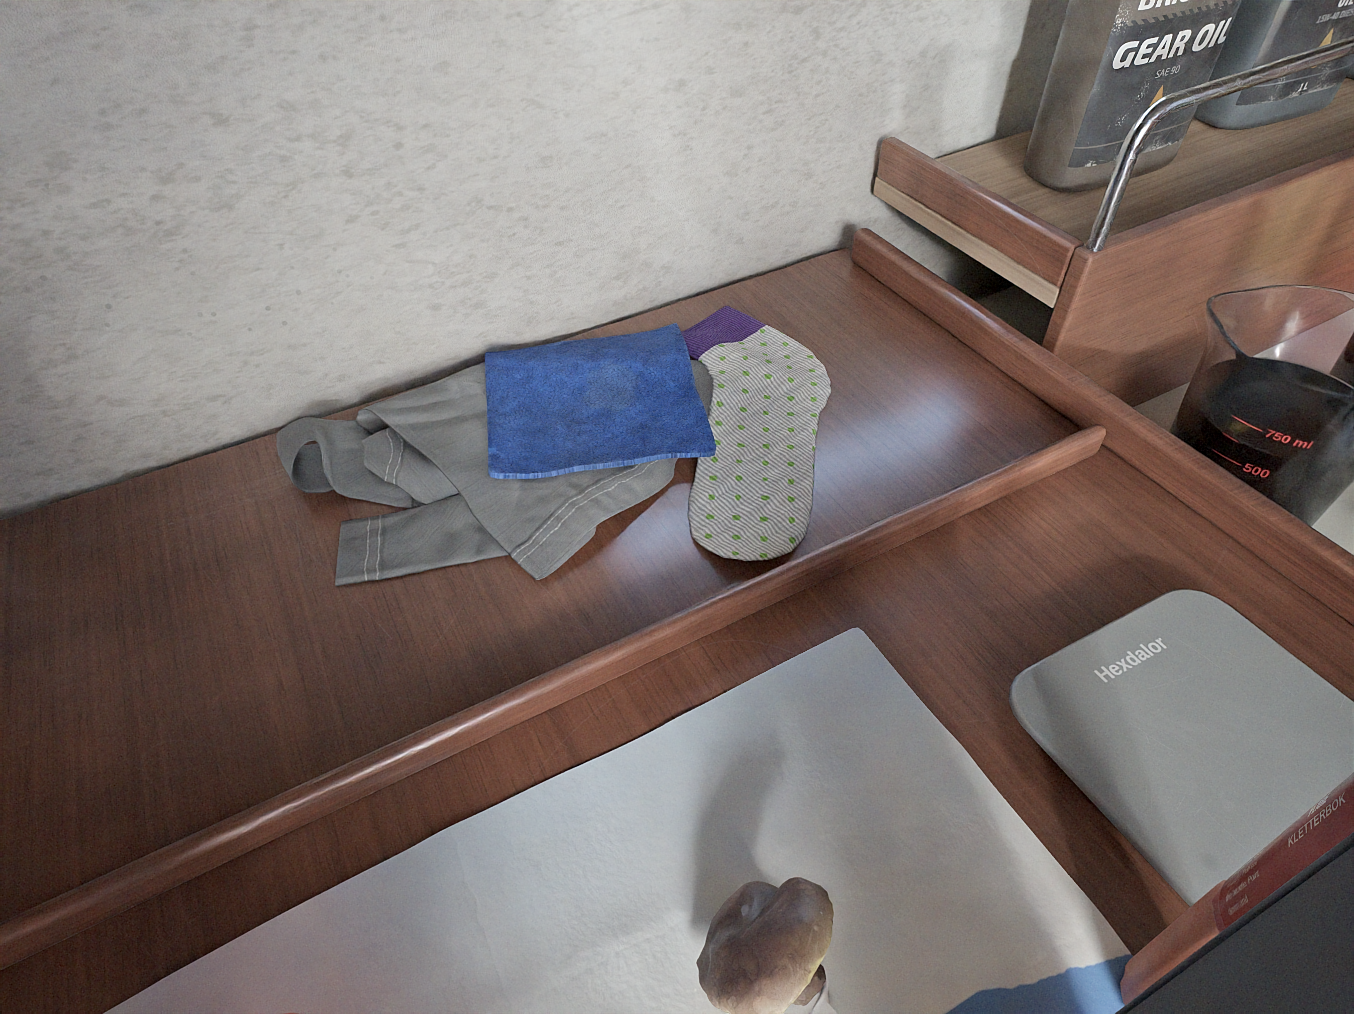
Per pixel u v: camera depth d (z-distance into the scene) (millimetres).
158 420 523
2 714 410
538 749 387
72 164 429
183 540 485
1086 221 602
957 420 535
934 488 494
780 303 634
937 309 598
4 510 510
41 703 414
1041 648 416
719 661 417
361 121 479
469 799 372
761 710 396
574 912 337
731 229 639
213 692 414
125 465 529
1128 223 598
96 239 452
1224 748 358
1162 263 557
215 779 383
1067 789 366
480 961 324
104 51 410
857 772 373
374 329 555
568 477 494
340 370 560
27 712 411
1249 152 665
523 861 351
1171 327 618
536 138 530
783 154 622
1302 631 419
